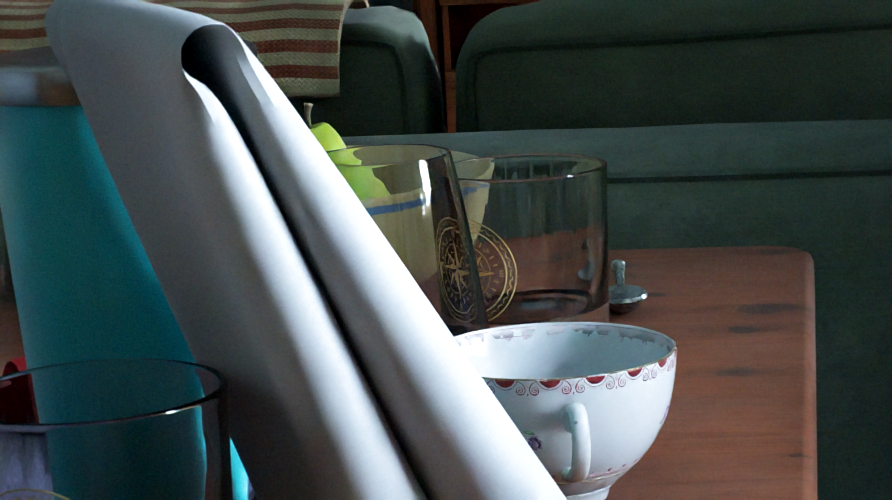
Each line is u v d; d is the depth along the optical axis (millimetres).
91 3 745
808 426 1029
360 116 1734
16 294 851
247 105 684
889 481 1520
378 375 727
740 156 1523
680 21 1696
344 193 700
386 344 715
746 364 1140
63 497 711
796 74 1678
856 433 1517
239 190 689
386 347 716
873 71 1670
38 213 824
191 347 782
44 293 832
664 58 1694
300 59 1701
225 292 744
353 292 708
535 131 1625
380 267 707
